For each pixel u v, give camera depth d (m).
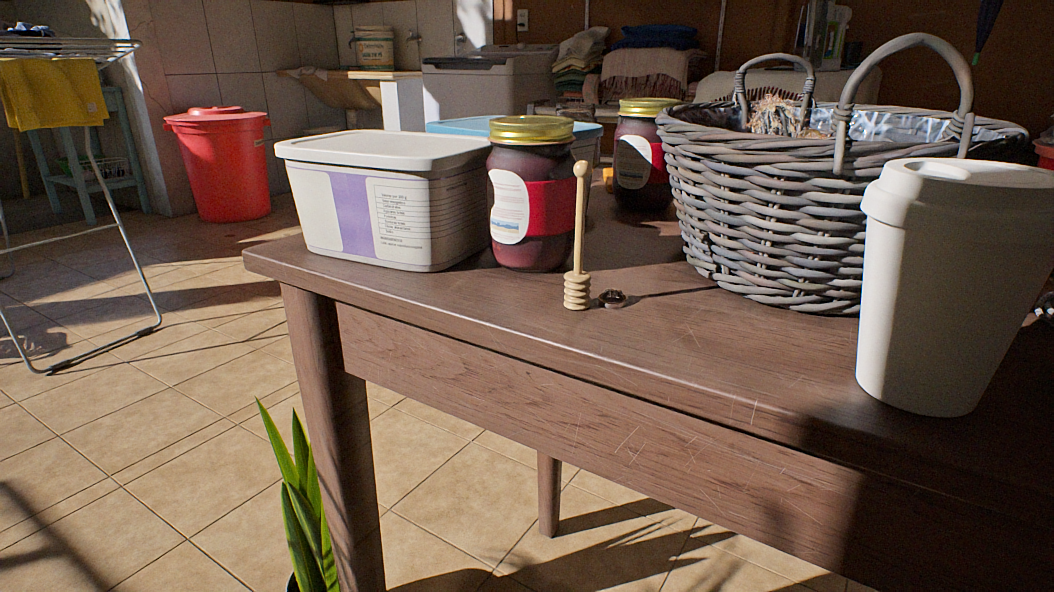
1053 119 2.356
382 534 1.248
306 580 0.948
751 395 0.328
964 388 0.296
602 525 1.270
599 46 3.172
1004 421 0.304
